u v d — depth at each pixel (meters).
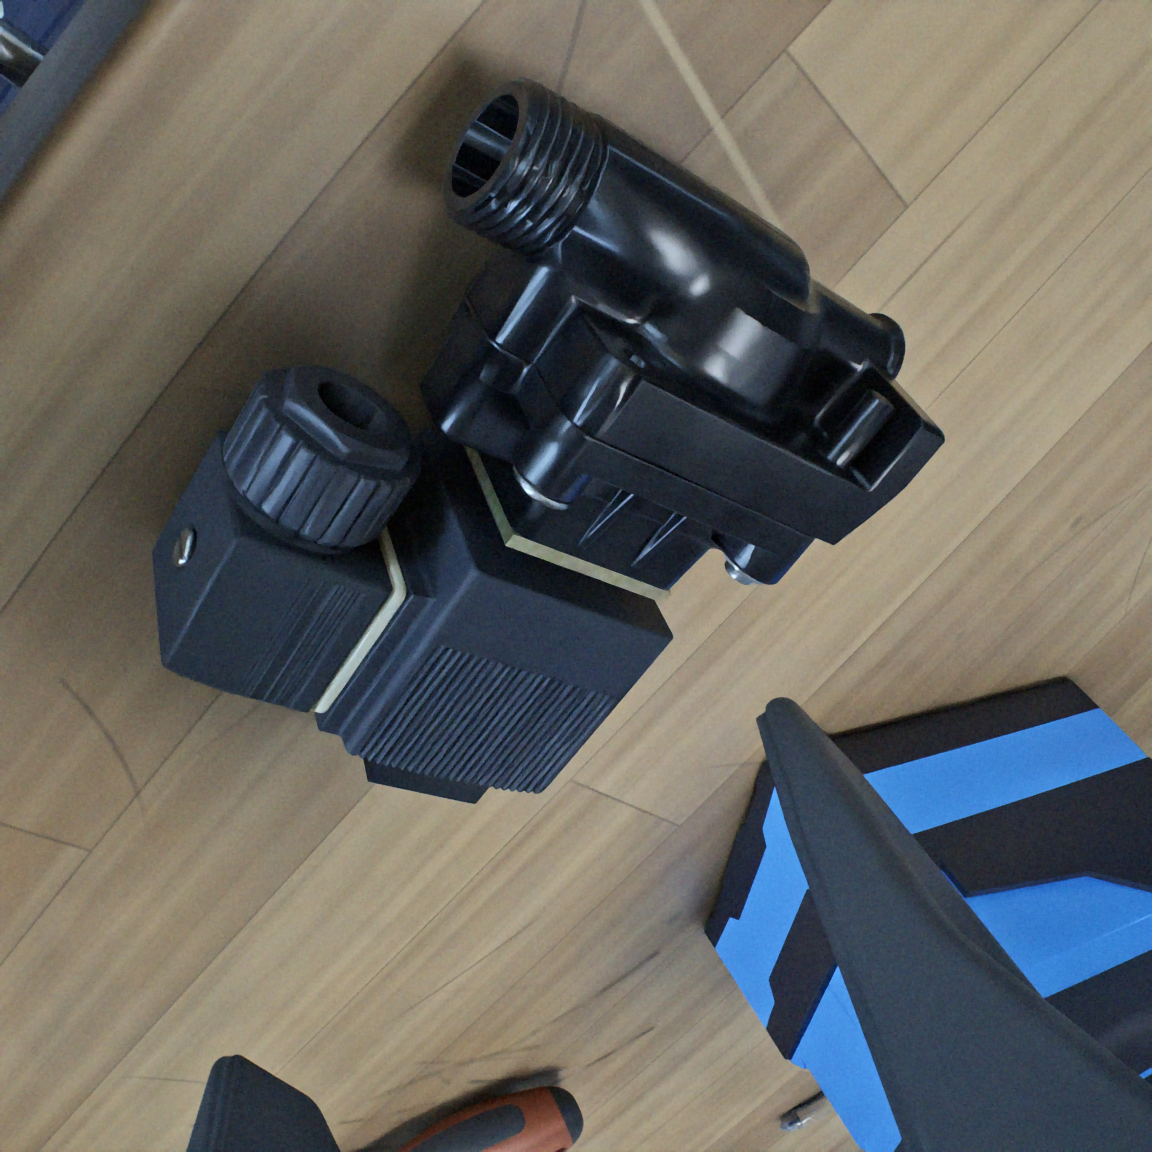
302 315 0.183
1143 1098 0.054
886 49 0.197
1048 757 0.315
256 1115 0.112
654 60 0.181
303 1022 0.293
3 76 0.214
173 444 0.186
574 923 0.315
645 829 0.303
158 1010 0.267
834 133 0.203
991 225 0.231
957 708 0.330
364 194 0.175
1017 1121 0.058
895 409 0.179
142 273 0.168
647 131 0.188
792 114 0.197
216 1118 0.108
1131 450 0.296
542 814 0.282
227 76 0.156
